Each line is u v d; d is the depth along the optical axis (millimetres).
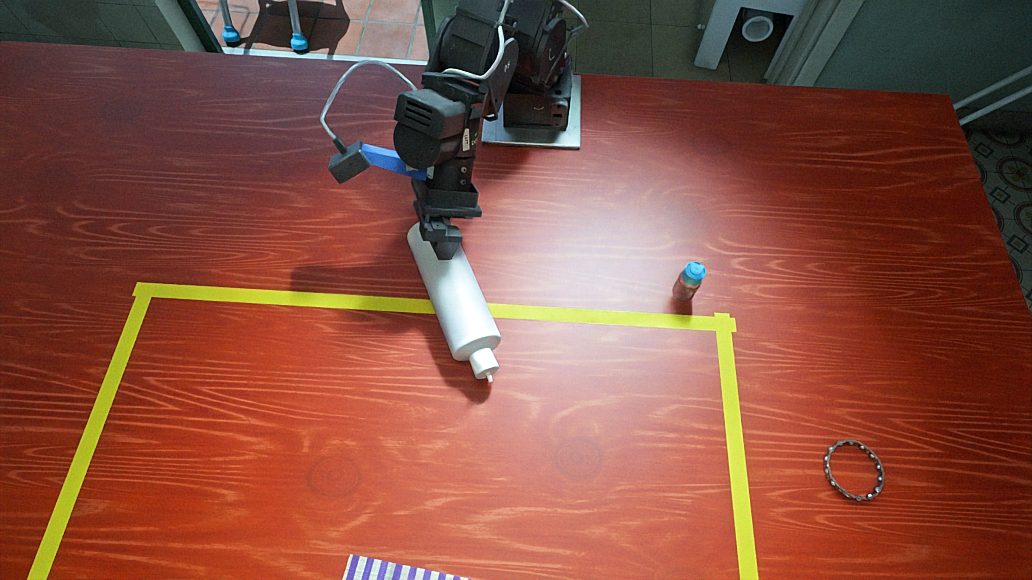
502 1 601
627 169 849
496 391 694
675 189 835
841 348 731
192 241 775
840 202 833
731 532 630
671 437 675
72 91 887
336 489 639
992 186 2015
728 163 859
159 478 639
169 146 845
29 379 685
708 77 2214
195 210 797
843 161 867
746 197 832
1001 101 1673
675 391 700
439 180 668
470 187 707
